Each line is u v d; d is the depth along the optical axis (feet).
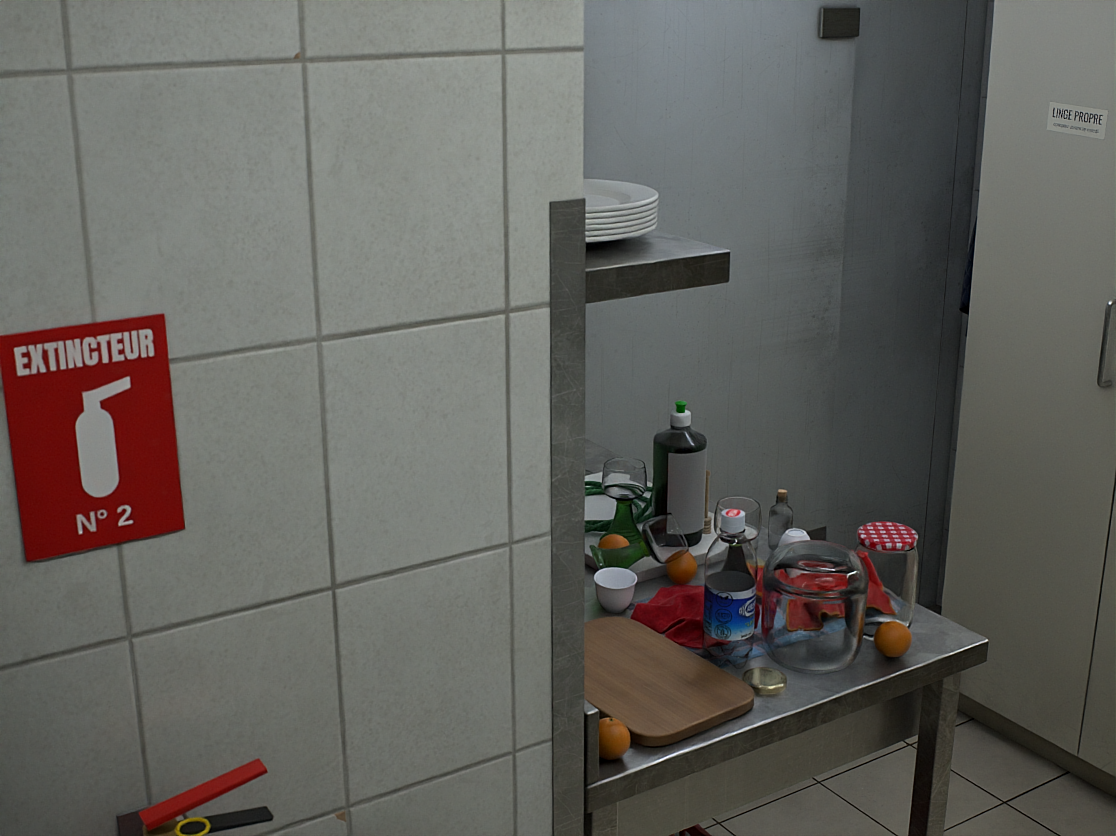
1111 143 9.244
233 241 3.927
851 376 12.054
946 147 11.954
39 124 3.558
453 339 4.404
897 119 11.552
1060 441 10.040
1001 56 9.897
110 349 3.806
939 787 6.730
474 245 4.356
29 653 3.916
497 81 4.246
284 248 4.016
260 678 4.348
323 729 4.526
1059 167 9.639
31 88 3.523
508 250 4.428
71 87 3.576
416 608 4.599
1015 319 10.206
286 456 4.195
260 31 3.808
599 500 8.028
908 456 12.738
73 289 3.718
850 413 12.169
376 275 4.199
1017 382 10.290
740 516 6.053
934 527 13.214
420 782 4.800
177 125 3.753
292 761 4.493
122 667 4.083
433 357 4.382
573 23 4.336
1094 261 9.525
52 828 4.094
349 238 4.119
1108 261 9.428
